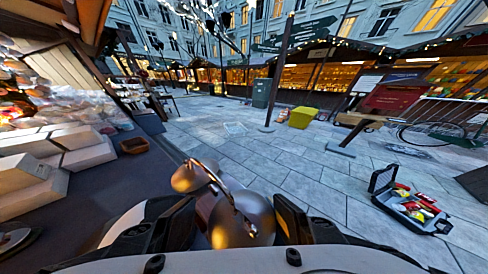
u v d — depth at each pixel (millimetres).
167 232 54
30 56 1517
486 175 1182
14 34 1423
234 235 65
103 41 2183
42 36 1550
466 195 1192
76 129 541
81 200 362
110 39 1884
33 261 242
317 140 2209
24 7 1150
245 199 81
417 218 910
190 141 2044
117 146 641
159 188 408
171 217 58
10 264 237
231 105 4874
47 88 1171
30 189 341
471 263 737
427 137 2467
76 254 247
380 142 2203
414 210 951
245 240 65
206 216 84
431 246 809
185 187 96
